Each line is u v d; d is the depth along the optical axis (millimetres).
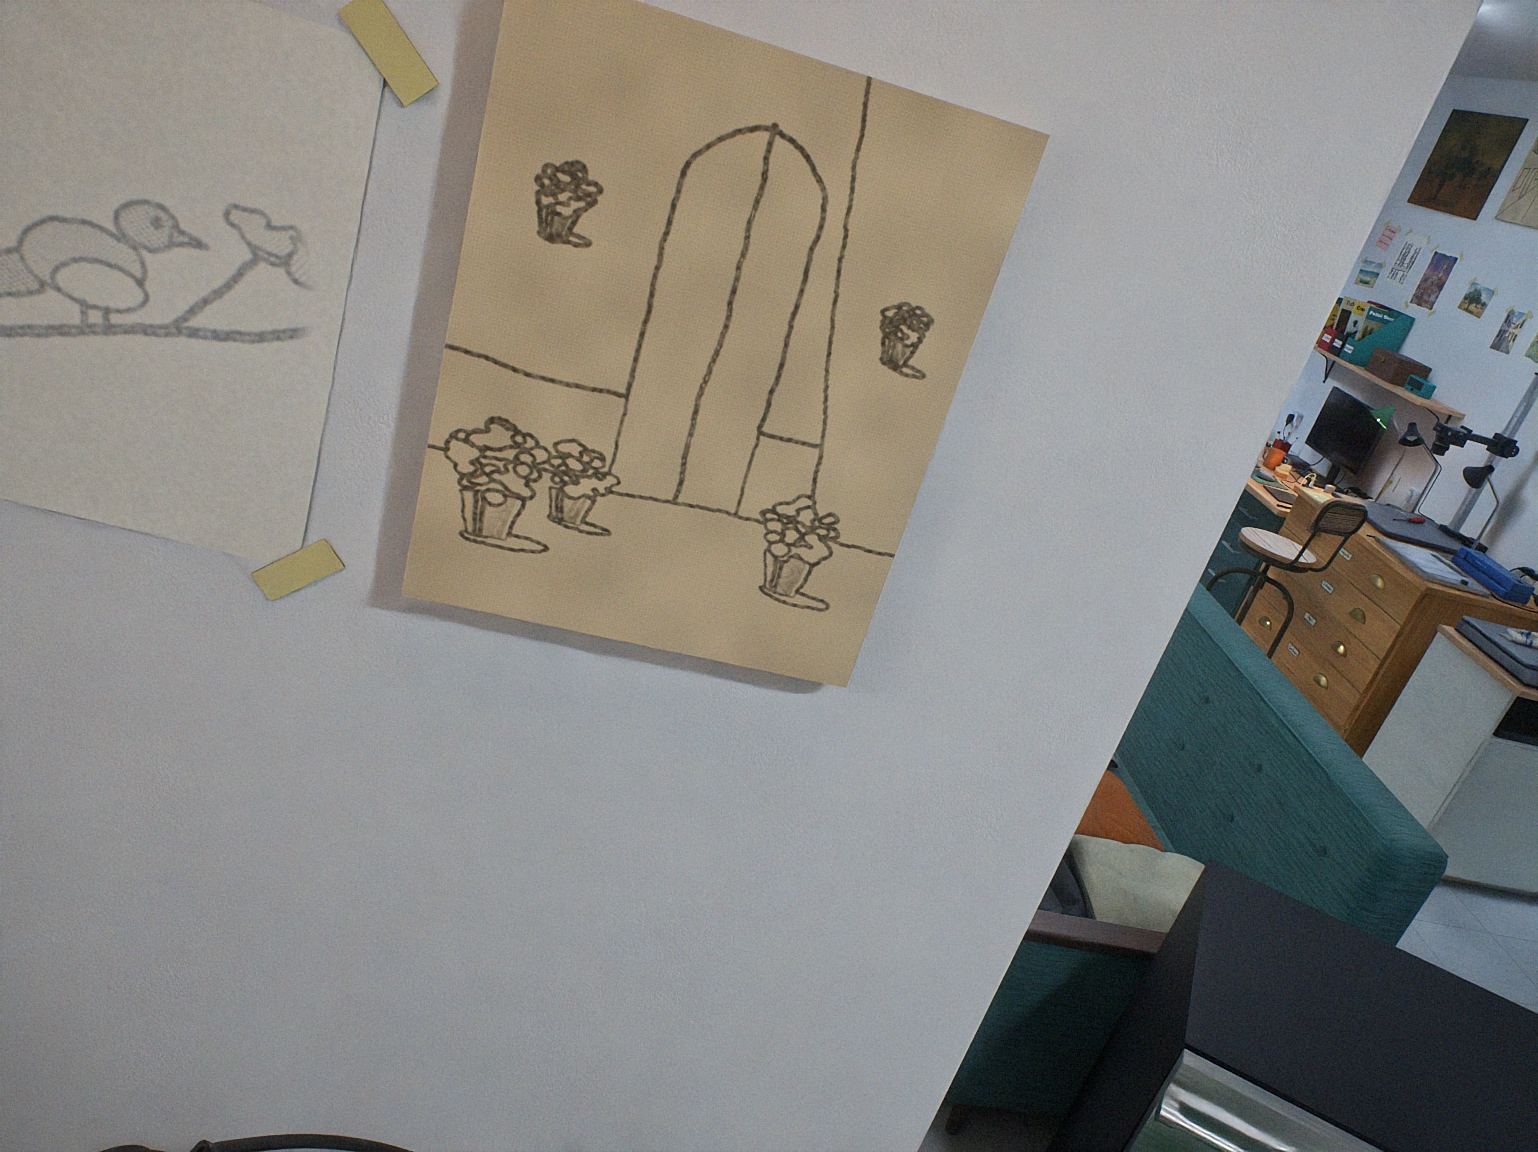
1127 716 691
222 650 620
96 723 633
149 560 594
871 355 560
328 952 717
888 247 538
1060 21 519
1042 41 522
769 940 744
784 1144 831
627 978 748
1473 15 534
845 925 744
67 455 565
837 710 671
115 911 689
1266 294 584
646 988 753
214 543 592
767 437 574
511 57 489
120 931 696
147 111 502
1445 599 4212
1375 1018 1795
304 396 563
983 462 611
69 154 507
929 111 513
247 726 642
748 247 533
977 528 627
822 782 693
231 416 564
